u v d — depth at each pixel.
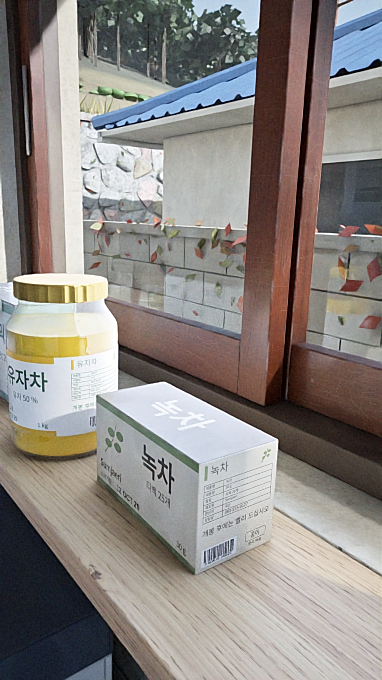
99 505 0.389
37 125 0.872
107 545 0.343
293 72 0.437
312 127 0.465
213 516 0.314
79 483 0.419
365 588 0.311
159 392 0.416
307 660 0.260
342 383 0.467
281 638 0.272
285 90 0.438
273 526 0.369
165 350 0.635
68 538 0.349
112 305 0.729
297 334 0.513
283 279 0.484
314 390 0.494
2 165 0.920
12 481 0.423
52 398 0.439
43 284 0.425
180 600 0.296
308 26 0.437
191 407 0.386
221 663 0.256
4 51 0.885
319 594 0.305
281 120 0.445
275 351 0.499
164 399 0.401
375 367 0.439
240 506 0.327
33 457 0.461
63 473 0.434
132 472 0.370
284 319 0.497
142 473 0.357
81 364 0.439
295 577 0.318
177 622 0.280
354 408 0.460
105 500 0.396
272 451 0.333
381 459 0.407
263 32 0.449
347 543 0.350
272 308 0.483
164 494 0.335
